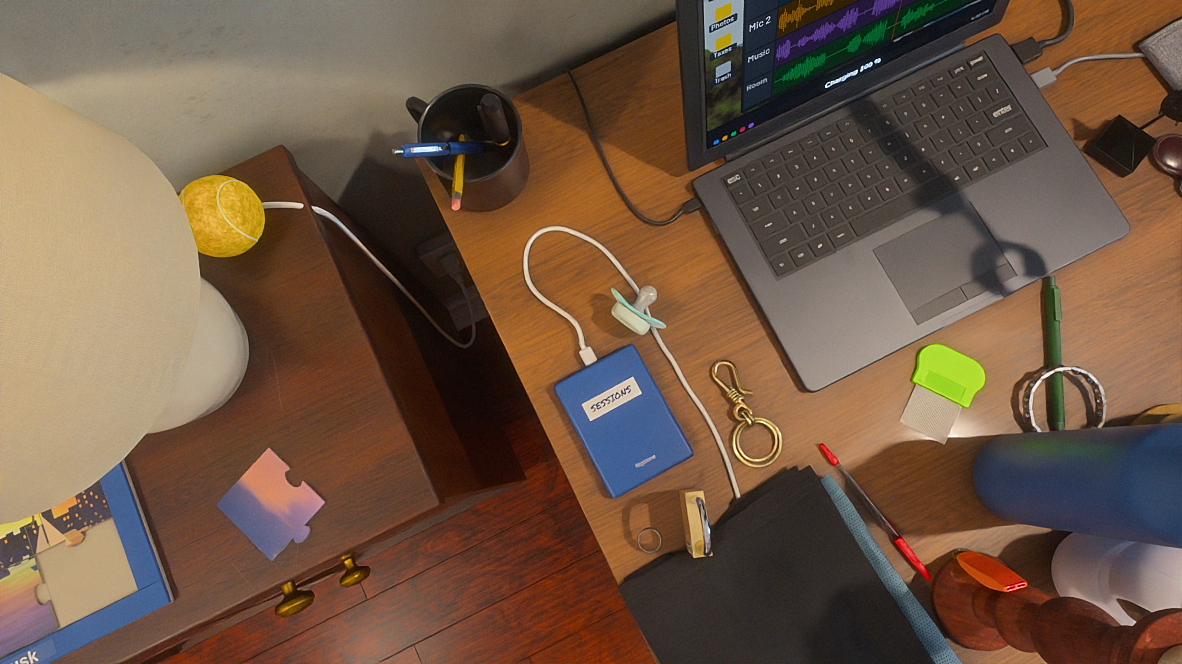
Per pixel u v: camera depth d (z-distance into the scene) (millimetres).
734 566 592
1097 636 435
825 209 652
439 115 625
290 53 561
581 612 1306
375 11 562
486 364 1396
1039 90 676
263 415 585
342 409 583
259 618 1324
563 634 1300
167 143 591
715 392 635
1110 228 639
